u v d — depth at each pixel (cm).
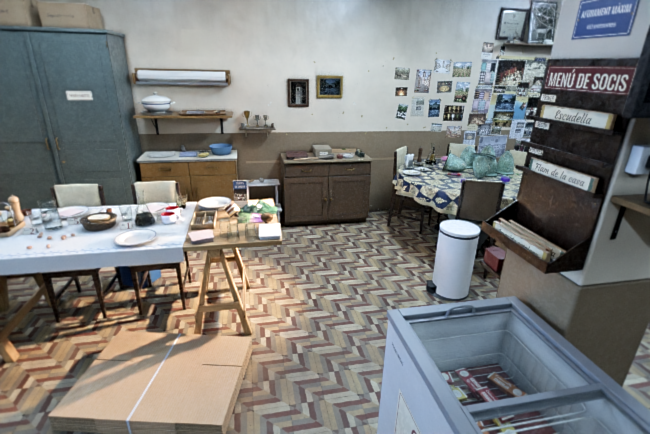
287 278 337.5
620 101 115.3
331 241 410.6
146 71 377.3
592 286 136.5
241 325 275.6
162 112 383.6
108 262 218.2
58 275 260.8
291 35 402.5
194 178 396.8
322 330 272.4
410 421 134.6
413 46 432.6
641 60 84.0
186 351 234.9
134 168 384.3
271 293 314.8
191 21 379.2
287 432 196.2
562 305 143.0
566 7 133.7
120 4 362.1
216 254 233.8
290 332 269.6
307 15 398.6
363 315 289.9
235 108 418.1
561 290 143.0
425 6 419.3
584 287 135.8
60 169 354.5
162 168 386.5
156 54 383.5
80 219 243.5
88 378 213.1
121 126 352.9
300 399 215.8
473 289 327.6
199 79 388.3
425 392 121.1
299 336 265.8
